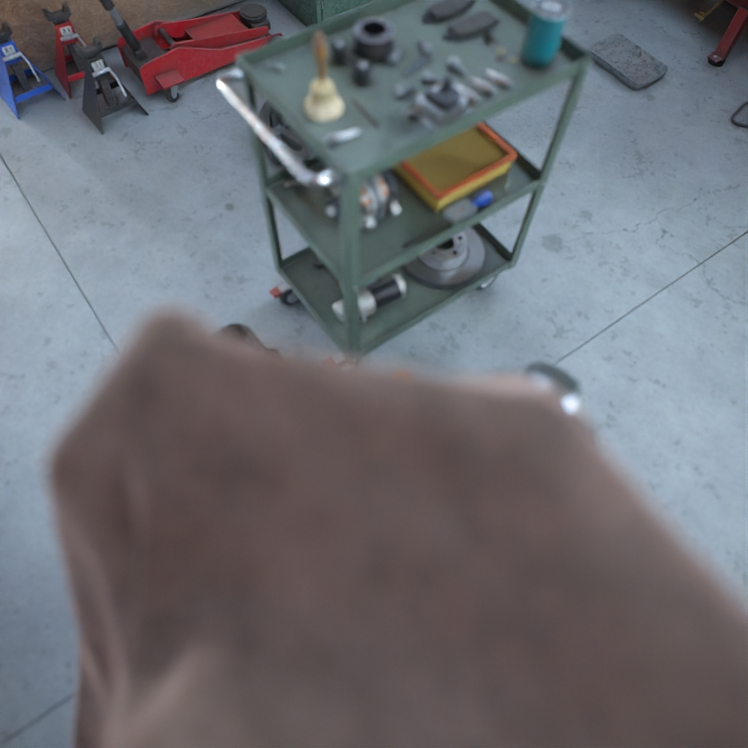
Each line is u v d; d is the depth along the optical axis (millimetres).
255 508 573
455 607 516
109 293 1983
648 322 2001
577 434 486
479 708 501
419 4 1428
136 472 578
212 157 2299
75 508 624
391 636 549
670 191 2296
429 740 511
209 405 527
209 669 597
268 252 2088
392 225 1543
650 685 431
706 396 1874
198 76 2524
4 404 1780
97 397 546
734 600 443
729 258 2147
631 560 447
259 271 2047
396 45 1349
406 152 1164
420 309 1835
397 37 1363
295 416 520
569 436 483
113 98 2339
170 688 634
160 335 497
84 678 1008
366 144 1193
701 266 2124
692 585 438
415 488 521
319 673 568
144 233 2109
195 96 2463
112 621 739
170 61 2363
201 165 2277
